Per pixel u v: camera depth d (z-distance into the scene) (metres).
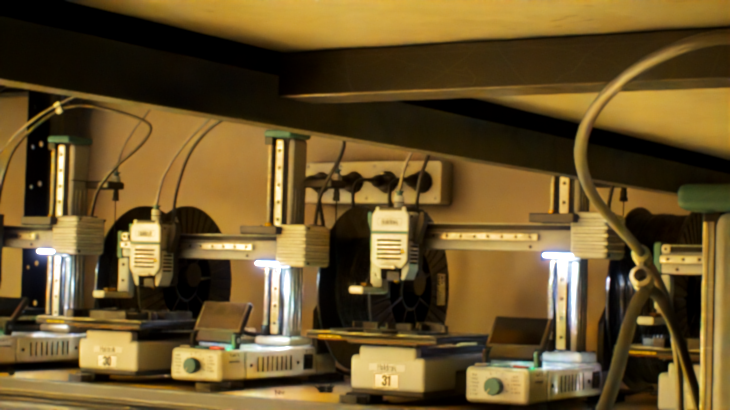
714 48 0.645
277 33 0.701
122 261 2.394
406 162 2.100
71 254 2.485
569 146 1.085
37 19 0.635
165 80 0.708
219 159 2.859
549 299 2.047
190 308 2.618
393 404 1.974
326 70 0.745
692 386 0.740
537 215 1.996
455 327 2.588
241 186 2.830
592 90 0.694
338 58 0.741
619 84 0.490
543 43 0.686
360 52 0.735
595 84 0.673
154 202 2.932
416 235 2.078
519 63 0.692
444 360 1.976
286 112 0.791
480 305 2.566
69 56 0.654
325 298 2.301
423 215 2.075
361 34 0.697
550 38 0.685
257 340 2.283
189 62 0.721
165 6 0.637
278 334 2.275
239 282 2.821
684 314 2.058
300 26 0.679
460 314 2.584
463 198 2.593
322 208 2.737
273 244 2.257
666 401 1.762
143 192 2.948
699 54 0.649
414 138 0.901
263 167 2.807
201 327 2.176
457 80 0.707
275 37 0.713
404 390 1.940
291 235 2.211
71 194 2.500
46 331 2.498
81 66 0.660
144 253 2.320
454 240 2.098
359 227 2.386
